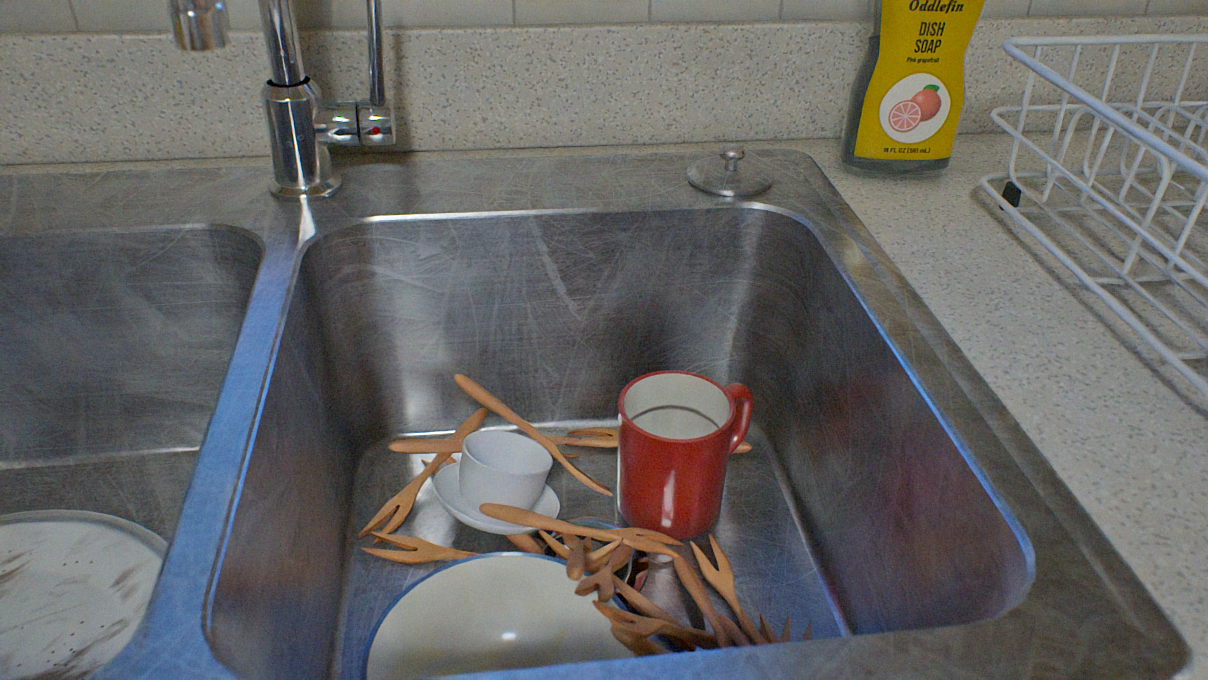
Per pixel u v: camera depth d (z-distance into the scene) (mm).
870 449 594
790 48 781
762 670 372
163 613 388
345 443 719
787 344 738
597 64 767
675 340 770
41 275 670
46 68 711
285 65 658
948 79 720
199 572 406
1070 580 414
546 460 695
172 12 444
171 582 401
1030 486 463
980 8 696
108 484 725
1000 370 548
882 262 642
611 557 610
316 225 672
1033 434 500
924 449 526
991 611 458
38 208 683
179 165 756
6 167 745
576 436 785
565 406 787
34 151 744
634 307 749
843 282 634
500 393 772
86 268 672
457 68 753
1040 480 465
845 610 633
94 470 738
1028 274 641
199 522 431
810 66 792
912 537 540
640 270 734
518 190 726
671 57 772
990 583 462
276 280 608
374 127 685
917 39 702
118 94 729
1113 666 375
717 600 645
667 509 668
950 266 648
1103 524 446
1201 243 684
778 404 761
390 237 692
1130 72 836
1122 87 843
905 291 611
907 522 546
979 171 781
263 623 465
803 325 707
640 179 748
